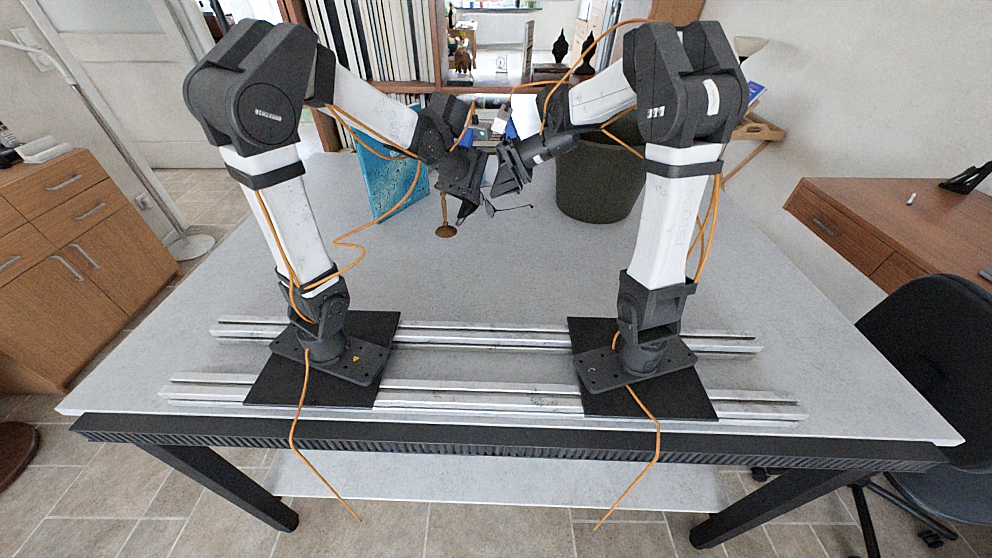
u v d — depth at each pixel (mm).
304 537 1149
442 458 1112
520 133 3924
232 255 850
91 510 1201
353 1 1350
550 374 610
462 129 620
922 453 519
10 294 1322
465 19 7344
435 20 1291
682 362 564
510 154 692
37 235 1399
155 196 2036
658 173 398
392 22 1366
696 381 550
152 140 3014
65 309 1494
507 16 7306
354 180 1149
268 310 717
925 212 1193
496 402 527
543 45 7743
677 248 436
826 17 1918
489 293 759
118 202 1704
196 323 690
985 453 701
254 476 1284
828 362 634
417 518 1191
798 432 538
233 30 349
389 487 1049
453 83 1454
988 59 1293
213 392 535
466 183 692
